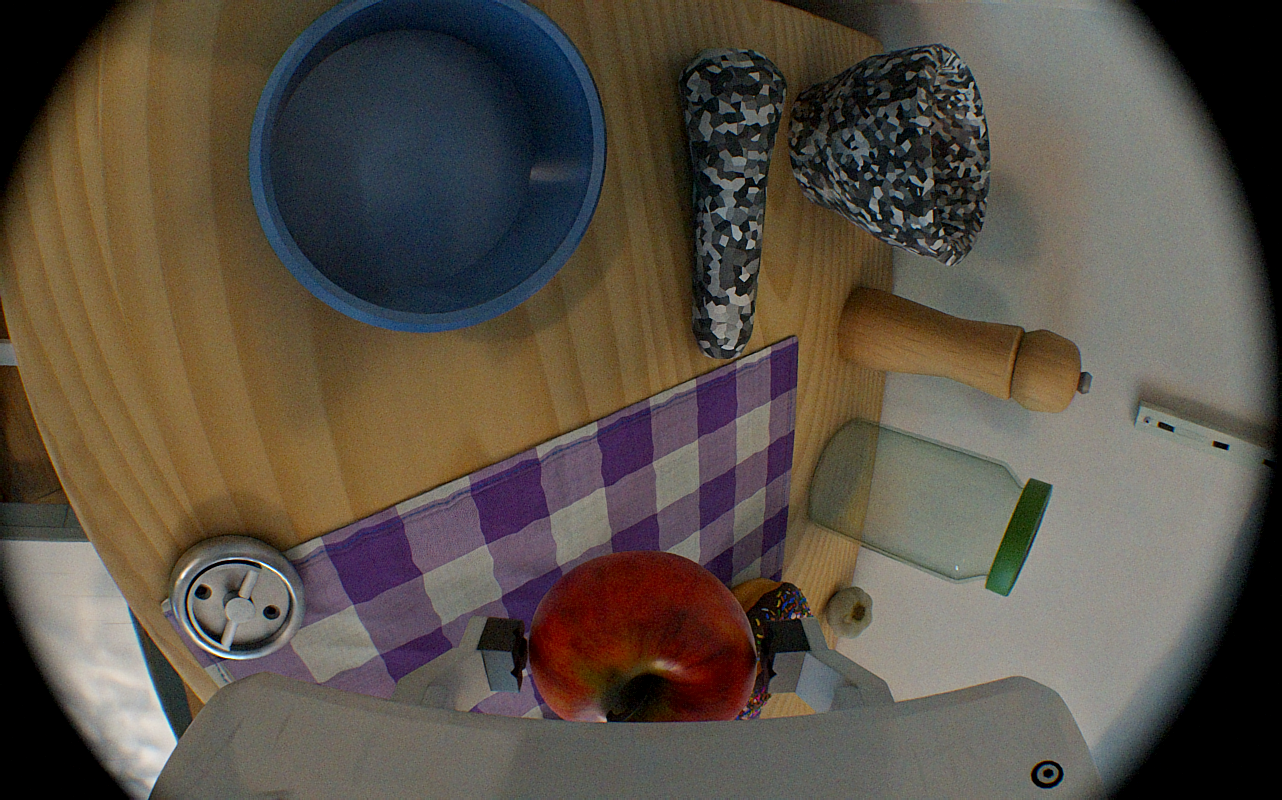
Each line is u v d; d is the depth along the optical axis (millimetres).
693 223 232
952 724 93
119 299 108
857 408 394
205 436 135
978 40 276
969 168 270
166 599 130
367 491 175
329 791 79
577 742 100
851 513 444
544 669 143
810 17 257
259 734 89
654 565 160
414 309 143
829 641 520
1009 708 93
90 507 110
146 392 120
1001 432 371
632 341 235
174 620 132
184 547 134
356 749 92
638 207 218
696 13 208
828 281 324
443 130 153
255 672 155
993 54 273
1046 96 259
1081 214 274
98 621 207
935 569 448
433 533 195
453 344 183
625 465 249
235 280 131
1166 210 222
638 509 263
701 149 209
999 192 315
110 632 212
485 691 143
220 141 116
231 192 123
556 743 100
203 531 138
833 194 260
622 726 106
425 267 163
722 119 196
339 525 171
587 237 206
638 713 140
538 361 207
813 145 253
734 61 185
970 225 266
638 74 199
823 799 81
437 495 192
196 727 82
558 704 141
